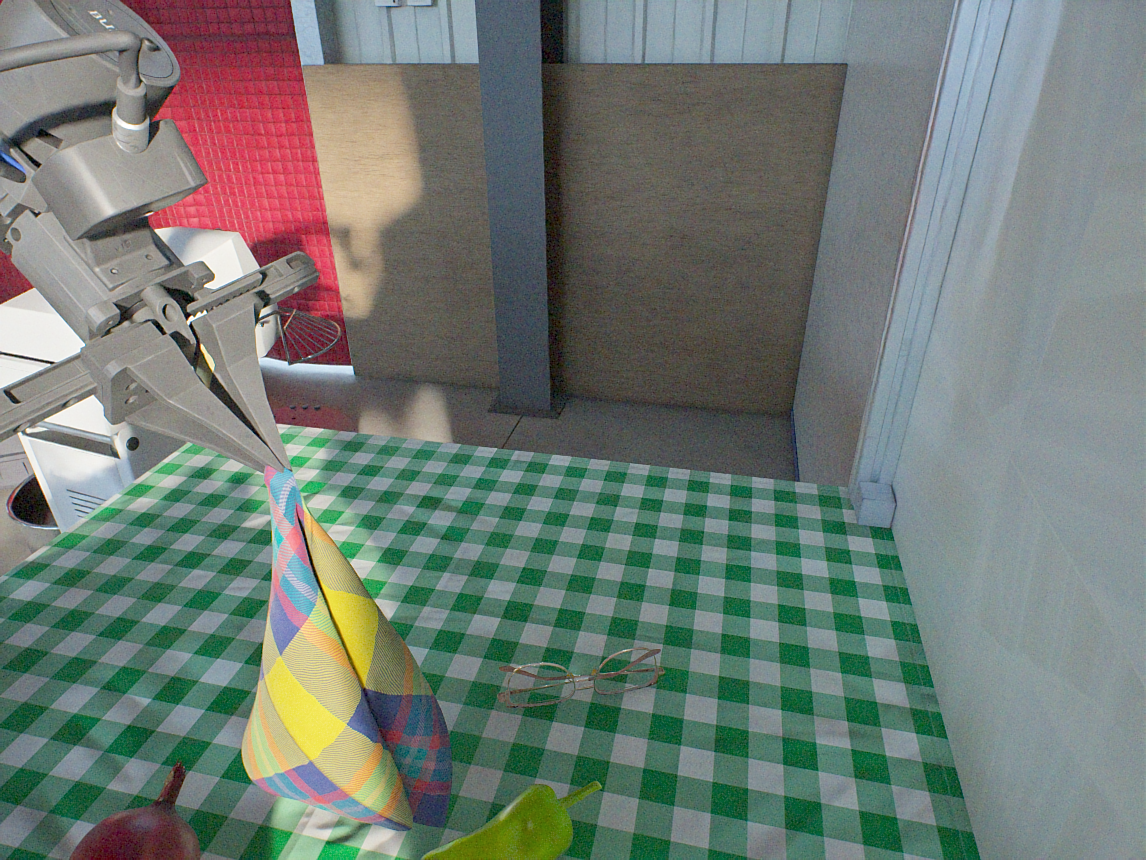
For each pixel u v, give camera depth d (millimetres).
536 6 2116
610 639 671
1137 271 374
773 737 576
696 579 744
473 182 2584
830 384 1836
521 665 644
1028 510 472
